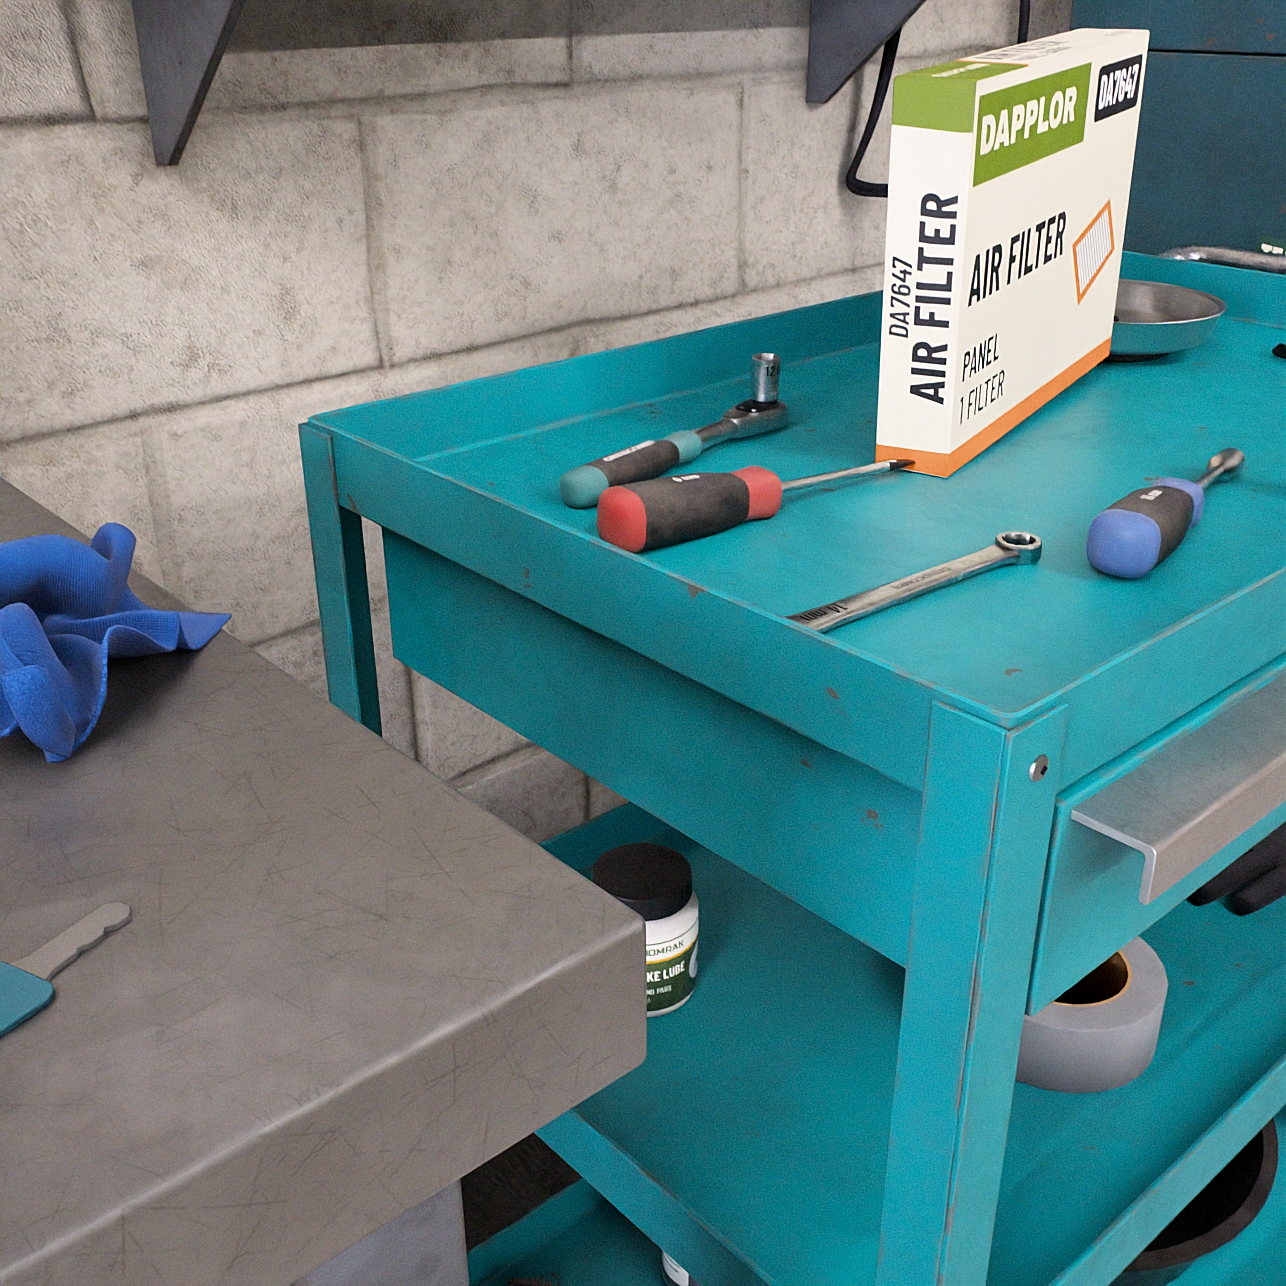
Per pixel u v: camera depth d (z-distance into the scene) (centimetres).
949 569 65.4
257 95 100.1
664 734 65.4
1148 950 87.9
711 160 130.4
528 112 115.5
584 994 32.3
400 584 80.4
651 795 67.6
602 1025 33.2
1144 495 67.3
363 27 103.7
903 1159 56.0
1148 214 144.6
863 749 51.3
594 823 103.2
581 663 68.9
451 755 132.8
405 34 106.1
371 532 118.6
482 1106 31.2
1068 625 61.5
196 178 99.1
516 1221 112.8
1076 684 48.0
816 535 71.3
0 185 90.8
